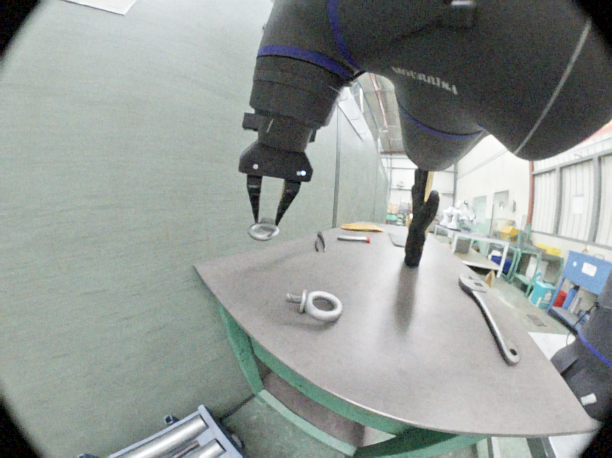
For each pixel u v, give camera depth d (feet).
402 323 0.460
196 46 0.389
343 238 1.855
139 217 0.523
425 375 0.220
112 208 0.370
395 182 23.984
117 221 0.405
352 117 3.021
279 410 1.054
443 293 0.610
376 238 2.062
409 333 0.400
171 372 0.576
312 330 0.459
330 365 0.317
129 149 0.385
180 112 0.567
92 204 0.257
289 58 0.210
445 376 0.188
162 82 0.373
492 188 7.505
